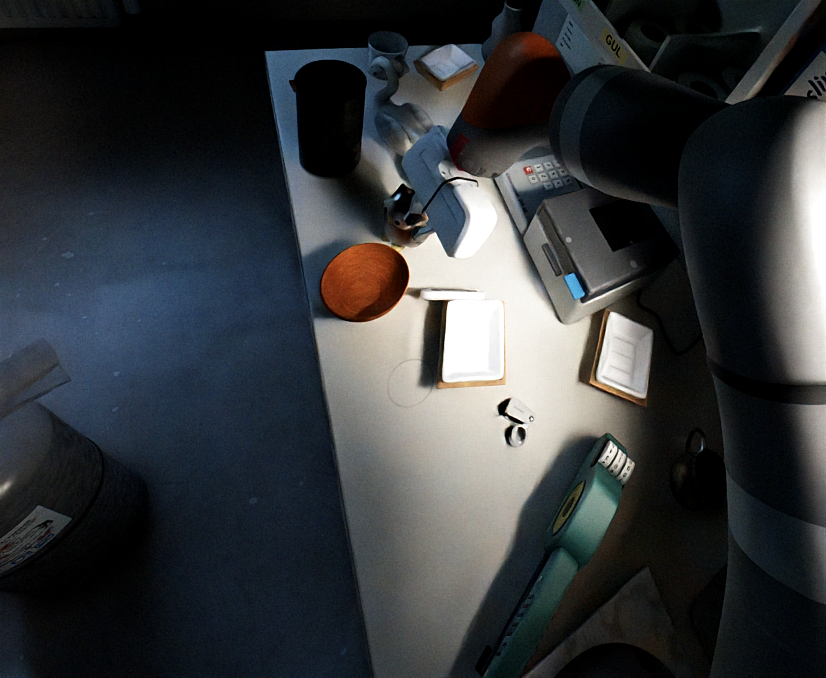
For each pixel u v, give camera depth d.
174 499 1.087
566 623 0.545
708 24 0.850
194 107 1.803
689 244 0.291
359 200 0.826
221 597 1.012
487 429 0.652
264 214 1.614
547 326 0.787
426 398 0.653
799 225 0.247
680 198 0.302
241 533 1.086
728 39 0.726
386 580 0.518
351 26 2.377
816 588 0.237
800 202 0.250
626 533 0.625
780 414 0.254
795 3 0.712
